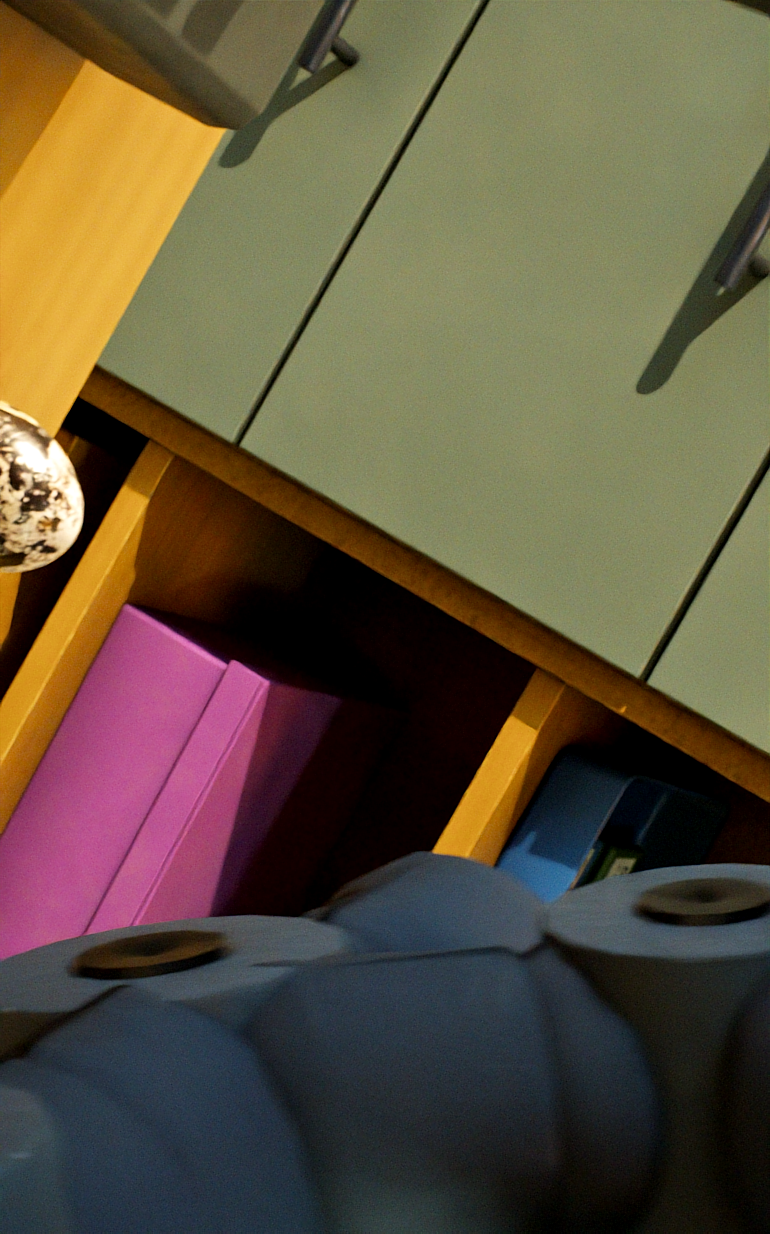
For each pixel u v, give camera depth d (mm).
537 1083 143
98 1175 127
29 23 493
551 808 1716
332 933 153
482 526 1679
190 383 1750
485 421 1687
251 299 1745
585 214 1684
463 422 1691
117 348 1769
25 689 1794
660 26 1685
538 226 1692
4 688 1911
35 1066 133
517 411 1681
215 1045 141
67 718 1825
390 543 1717
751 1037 141
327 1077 142
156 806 1794
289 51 489
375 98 1736
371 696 1940
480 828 1689
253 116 492
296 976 146
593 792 1707
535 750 1696
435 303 1707
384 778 2024
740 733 1614
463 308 1701
